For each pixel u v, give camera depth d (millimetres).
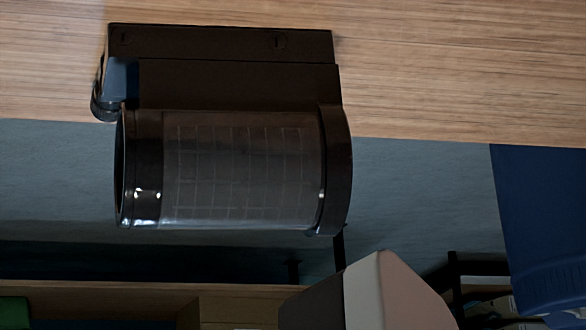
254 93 436
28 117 526
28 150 3251
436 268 4712
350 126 554
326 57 448
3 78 485
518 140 582
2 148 3228
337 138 426
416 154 3424
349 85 508
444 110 540
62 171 3426
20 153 3270
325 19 447
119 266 4464
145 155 414
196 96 432
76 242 4130
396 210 3940
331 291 132
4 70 477
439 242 4344
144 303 4013
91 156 3318
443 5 440
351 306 128
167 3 429
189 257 4386
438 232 4217
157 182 414
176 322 4143
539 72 504
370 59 483
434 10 444
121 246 4204
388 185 3684
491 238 4324
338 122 430
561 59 492
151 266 4485
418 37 466
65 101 510
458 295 4391
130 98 461
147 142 415
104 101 472
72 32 448
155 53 437
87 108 519
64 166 3386
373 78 502
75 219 3874
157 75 433
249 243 4242
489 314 4557
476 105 536
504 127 564
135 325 4501
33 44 456
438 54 482
